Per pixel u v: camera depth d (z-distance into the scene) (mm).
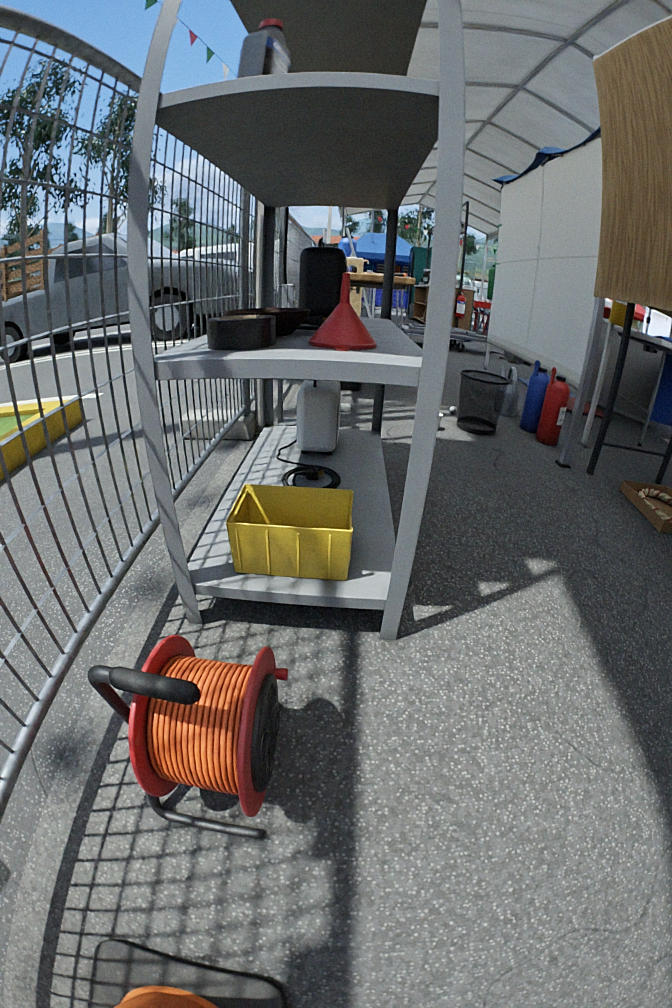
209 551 817
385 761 555
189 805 458
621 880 291
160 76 247
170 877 346
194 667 445
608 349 1614
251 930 293
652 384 2468
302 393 1143
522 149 3207
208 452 1187
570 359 1951
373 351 577
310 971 241
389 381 508
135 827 404
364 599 726
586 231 1524
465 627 818
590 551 1068
